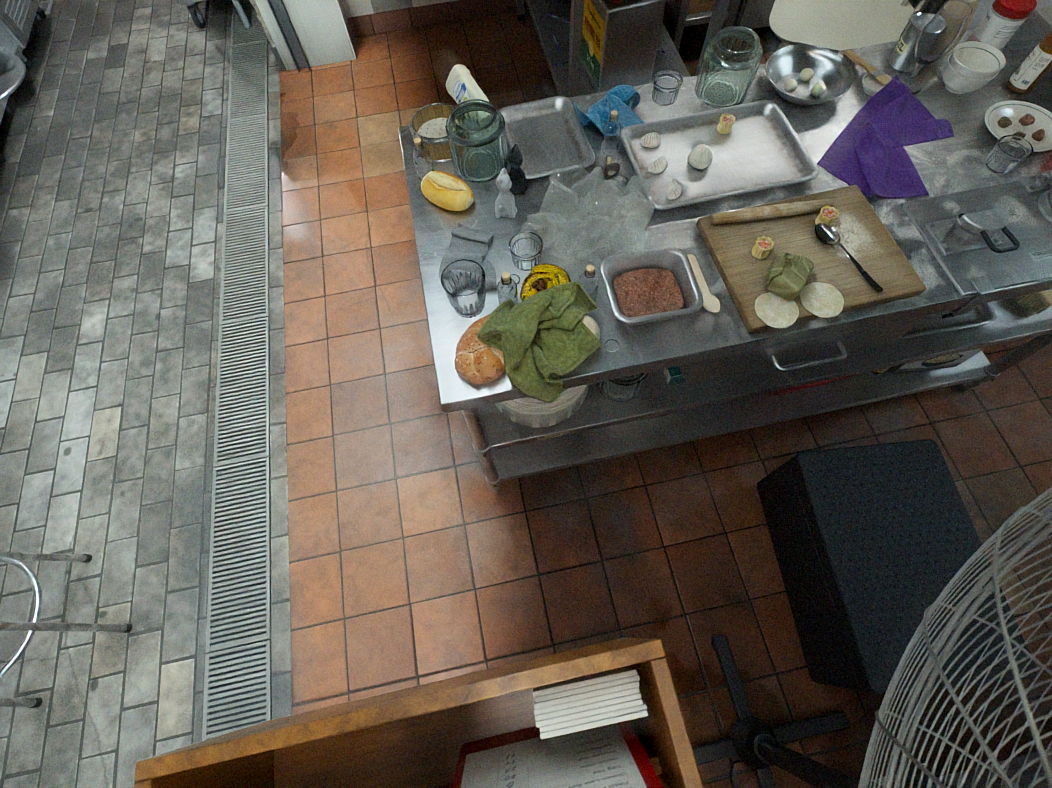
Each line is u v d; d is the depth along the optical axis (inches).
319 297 83.51
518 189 46.80
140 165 96.90
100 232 90.56
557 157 49.12
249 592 65.70
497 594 64.30
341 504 69.53
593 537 66.72
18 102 105.39
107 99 104.93
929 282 42.14
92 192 94.55
